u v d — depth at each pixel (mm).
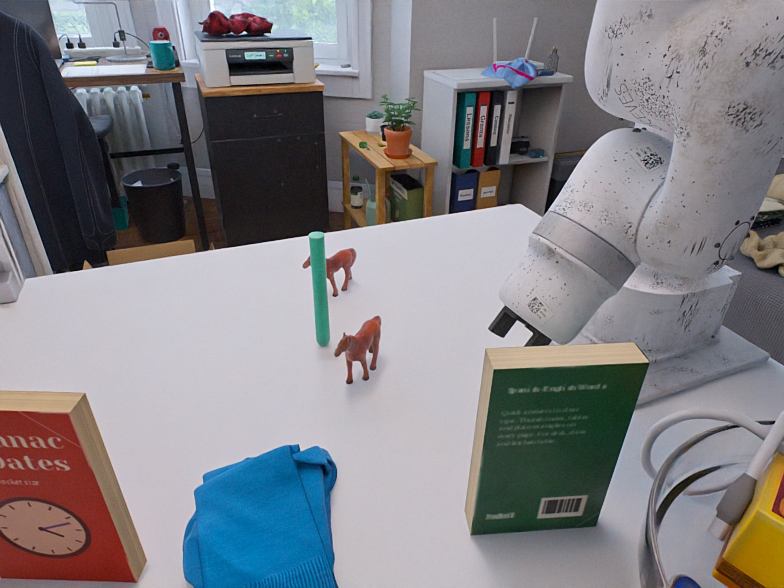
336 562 357
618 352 314
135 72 1973
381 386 509
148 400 488
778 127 294
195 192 2248
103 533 317
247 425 463
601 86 340
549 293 383
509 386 306
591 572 354
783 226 1547
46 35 2106
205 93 1972
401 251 757
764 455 306
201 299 638
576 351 314
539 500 362
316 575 334
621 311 522
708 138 292
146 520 382
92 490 297
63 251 1683
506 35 2301
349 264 648
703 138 293
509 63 2114
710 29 277
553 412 320
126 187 2306
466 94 2029
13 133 1475
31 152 1521
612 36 318
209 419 468
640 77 310
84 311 612
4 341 560
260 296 646
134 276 683
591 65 343
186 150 2155
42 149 1544
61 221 1660
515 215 878
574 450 339
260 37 2000
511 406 314
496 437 327
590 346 319
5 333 573
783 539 263
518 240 795
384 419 472
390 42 2348
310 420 469
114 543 321
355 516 387
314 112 2166
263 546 347
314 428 461
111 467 308
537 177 2448
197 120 2739
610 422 329
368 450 441
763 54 270
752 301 1287
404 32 2197
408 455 437
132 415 471
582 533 379
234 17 2055
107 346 556
